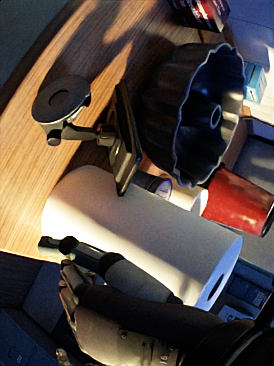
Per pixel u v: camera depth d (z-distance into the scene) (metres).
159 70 0.448
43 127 0.331
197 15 0.446
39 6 0.373
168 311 0.170
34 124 0.349
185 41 0.534
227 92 0.607
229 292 1.757
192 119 0.518
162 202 0.387
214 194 0.822
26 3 0.404
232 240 0.331
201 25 0.472
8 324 1.610
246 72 0.605
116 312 0.178
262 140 1.130
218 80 0.595
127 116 0.358
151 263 0.329
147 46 0.456
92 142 0.445
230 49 0.469
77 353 1.580
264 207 0.767
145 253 0.335
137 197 0.387
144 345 0.163
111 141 0.375
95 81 0.401
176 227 0.345
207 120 0.507
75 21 0.329
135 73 0.460
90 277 0.288
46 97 0.327
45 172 0.393
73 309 0.213
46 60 0.324
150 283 0.191
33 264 1.796
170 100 0.427
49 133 0.338
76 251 0.229
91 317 0.186
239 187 0.809
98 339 0.182
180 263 0.317
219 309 1.761
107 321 0.179
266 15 0.500
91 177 0.419
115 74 0.426
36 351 1.481
